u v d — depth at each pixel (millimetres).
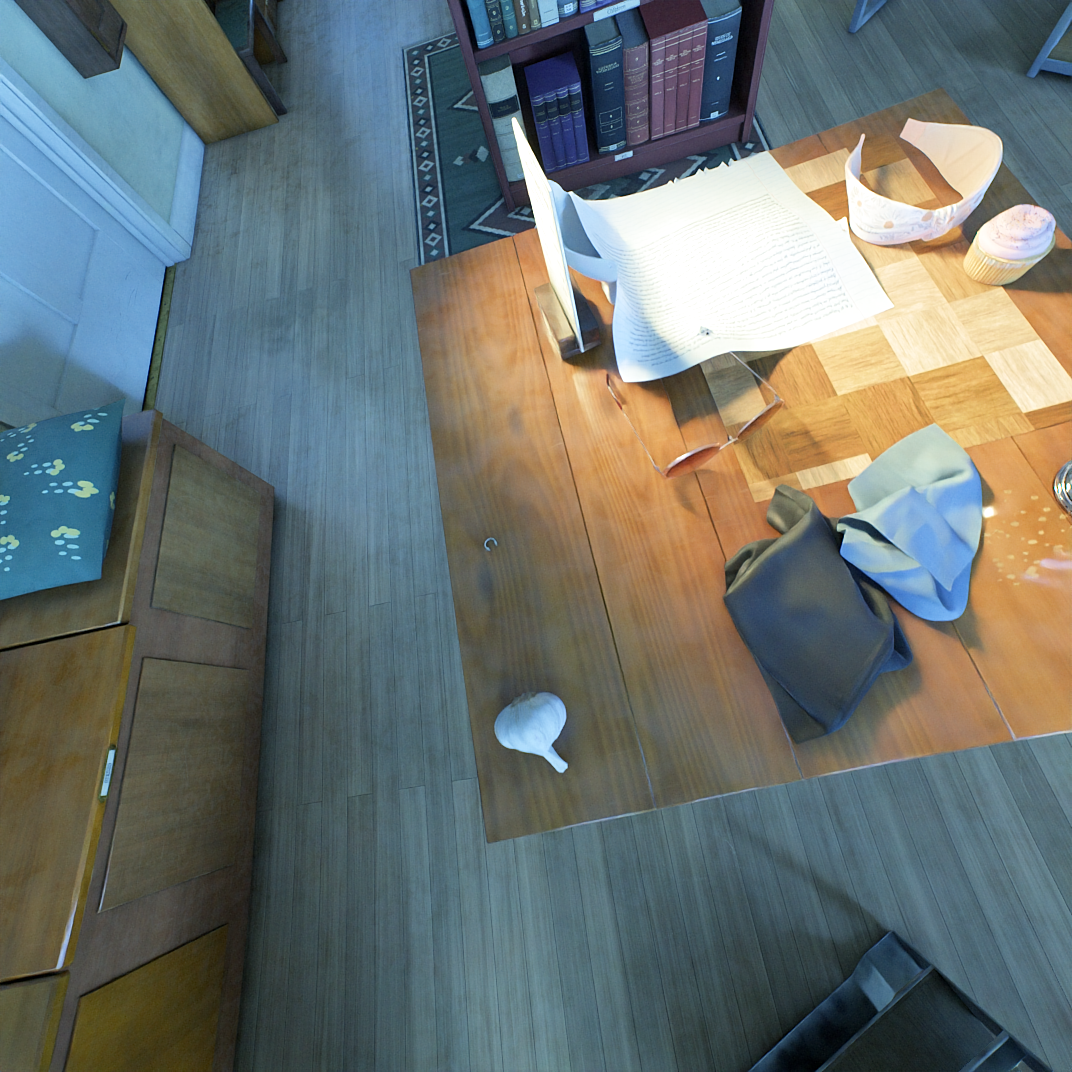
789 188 638
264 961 1127
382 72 2229
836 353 551
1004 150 1483
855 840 1002
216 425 1703
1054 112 1494
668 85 1513
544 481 565
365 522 1462
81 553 939
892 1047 783
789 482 512
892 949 934
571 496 553
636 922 1022
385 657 1312
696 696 462
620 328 554
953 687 427
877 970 928
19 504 951
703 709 457
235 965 1077
